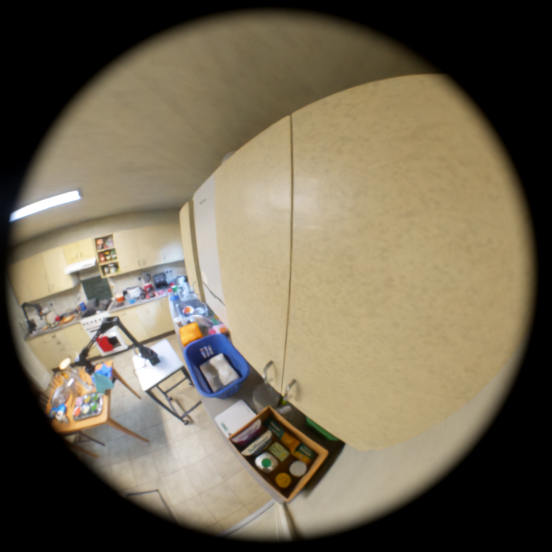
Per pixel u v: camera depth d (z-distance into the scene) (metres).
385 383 0.124
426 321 0.088
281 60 0.120
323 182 0.143
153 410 0.891
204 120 0.355
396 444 0.103
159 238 1.939
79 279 1.106
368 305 0.138
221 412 0.585
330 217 0.150
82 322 0.956
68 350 0.683
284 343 0.278
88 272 1.250
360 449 0.151
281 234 0.216
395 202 0.093
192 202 0.697
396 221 0.098
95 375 0.438
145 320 1.805
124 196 0.907
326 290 0.178
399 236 0.099
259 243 0.263
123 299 1.665
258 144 0.198
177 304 1.762
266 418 0.571
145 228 1.722
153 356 0.812
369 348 0.142
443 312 0.073
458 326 0.060
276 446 0.393
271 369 0.358
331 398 0.205
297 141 0.146
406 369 0.103
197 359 0.896
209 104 0.272
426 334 0.087
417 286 0.094
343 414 0.186
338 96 0.080
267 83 0.208
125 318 1.538
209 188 0.452
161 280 2.112
